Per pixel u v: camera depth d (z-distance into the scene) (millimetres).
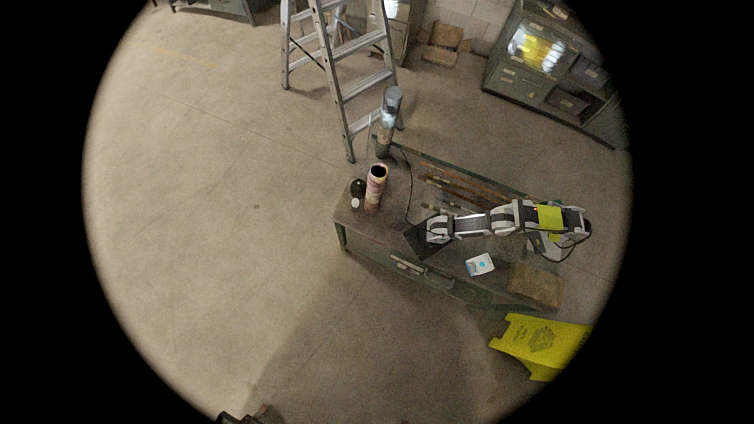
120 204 1817
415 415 1272
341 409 1289
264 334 1465
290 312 1528
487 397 1302
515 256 921
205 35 2808
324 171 1978
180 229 1746
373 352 1435
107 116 2253
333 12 1836
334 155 2046
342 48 1448
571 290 1578
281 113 2236
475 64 2593
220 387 1308
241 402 1278
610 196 1914
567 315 1501
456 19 2438
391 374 1380
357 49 1459
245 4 2585
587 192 1929
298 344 1447
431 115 2250
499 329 1485
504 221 661
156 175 1942
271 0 3152
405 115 2245
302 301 1560
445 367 1394
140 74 2525
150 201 1837
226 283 1593
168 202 1838
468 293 1371
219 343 1426
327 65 1437
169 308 1499
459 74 2509
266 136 2122
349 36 2687
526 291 827
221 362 1377
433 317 1526
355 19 2922
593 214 1838
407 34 2165
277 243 1721
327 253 1697
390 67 1708
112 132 2152
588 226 640
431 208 990
